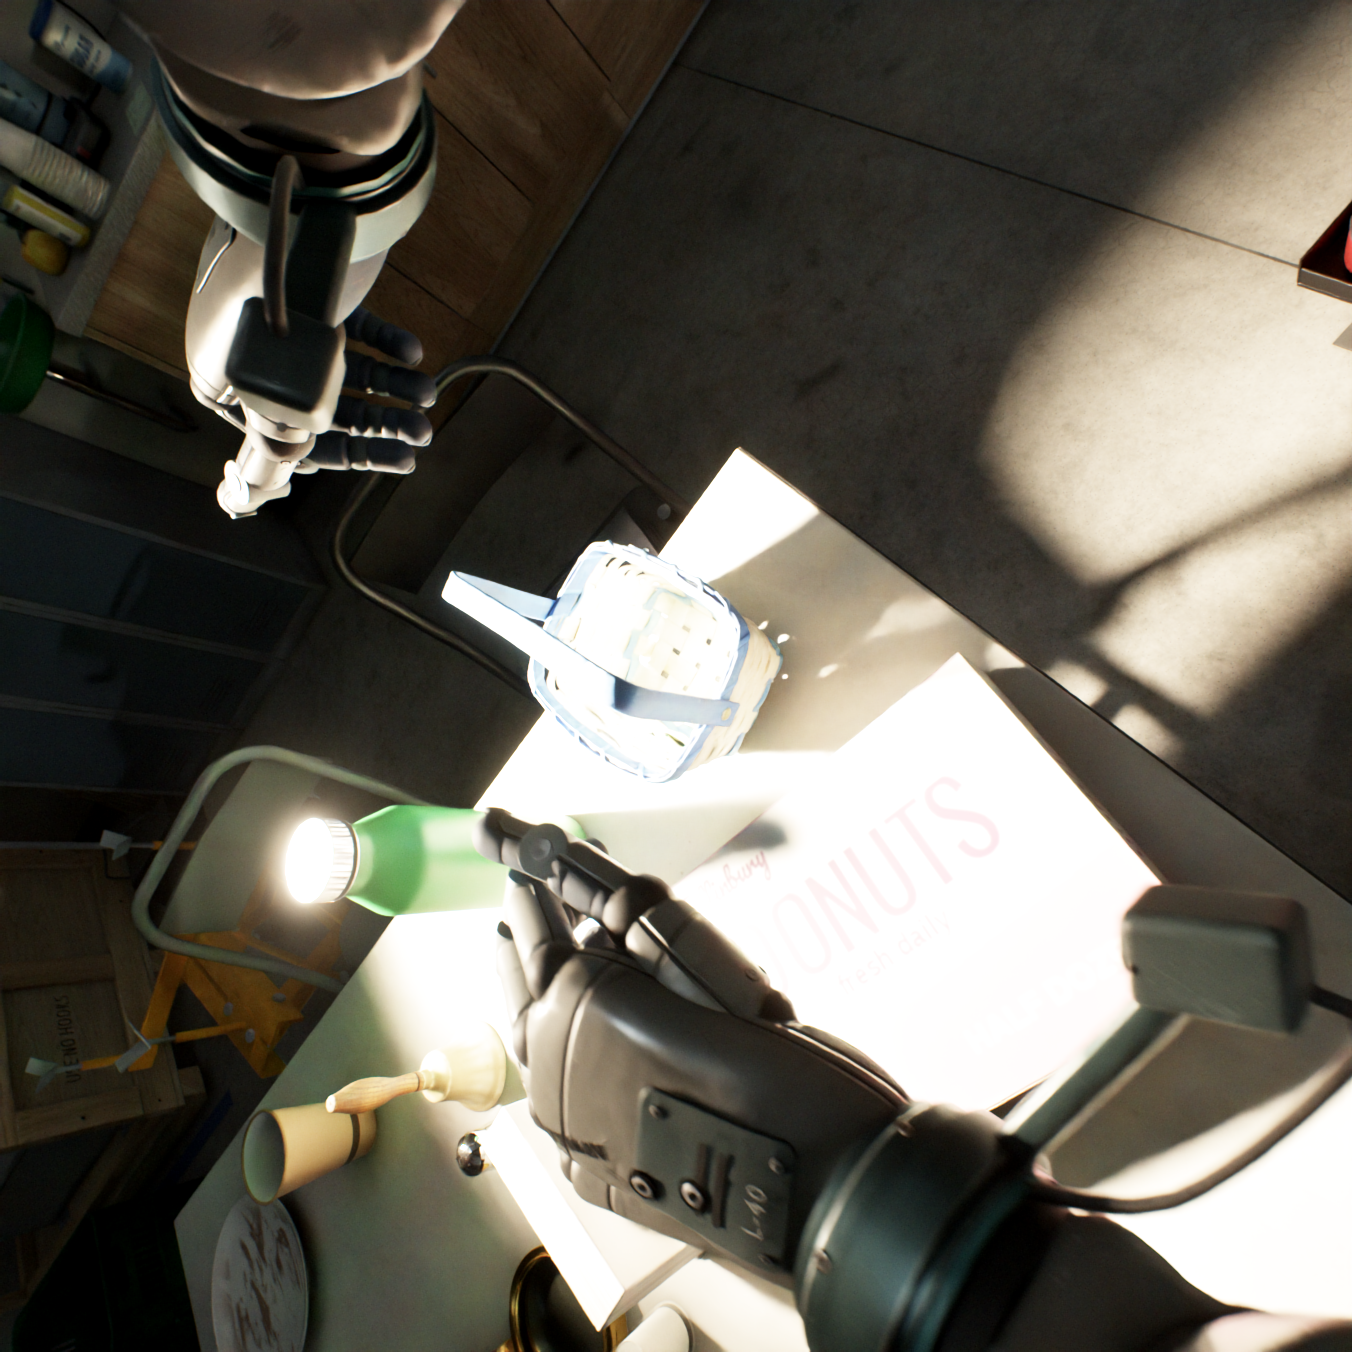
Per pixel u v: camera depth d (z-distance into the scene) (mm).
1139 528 1183
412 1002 833
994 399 1351
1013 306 1363
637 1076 187
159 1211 2108
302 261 172
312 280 170
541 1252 656
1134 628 1161
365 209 193
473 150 1815
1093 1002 422
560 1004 201
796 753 629
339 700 2338
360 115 176
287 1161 732
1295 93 1172
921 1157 154
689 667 702
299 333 147
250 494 295
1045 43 1422
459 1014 790
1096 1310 137
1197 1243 433
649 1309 612
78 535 1952
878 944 493
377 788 1195
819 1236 157
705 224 1833
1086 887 434
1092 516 1224
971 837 473
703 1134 178
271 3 135
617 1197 209
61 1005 2261
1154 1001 134
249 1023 1449
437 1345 726
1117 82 1332
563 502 1934
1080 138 1351
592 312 2007
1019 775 464
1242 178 1192
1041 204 1369
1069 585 1224
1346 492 1047
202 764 2603
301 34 139
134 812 2838
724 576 703
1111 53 1348
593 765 750
